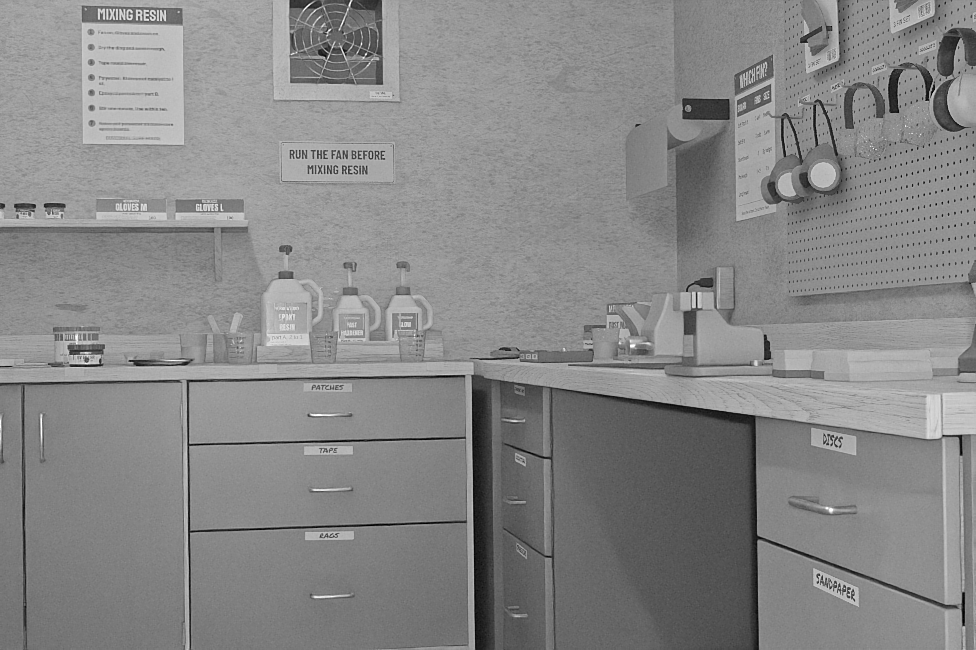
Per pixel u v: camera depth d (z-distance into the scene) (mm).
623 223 4605
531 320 4548
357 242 4454
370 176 4459
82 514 3724
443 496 3891
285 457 3817
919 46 2932
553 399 3309
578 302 4576
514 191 4543
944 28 2829
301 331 4258
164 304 4349
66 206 4302
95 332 4156
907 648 1525
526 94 4554
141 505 3751
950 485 1445
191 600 3770
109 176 4325
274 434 3813
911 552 1514
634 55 4618
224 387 3792
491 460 3883
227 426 3792
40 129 4291
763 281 3880
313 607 3826
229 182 4387
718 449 3377
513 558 3694
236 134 4393
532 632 3466
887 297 3145
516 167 4545
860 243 3219
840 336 3319
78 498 3723
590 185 4587
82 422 3727
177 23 4361
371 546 3855
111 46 4326
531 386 3446
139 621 3746
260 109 4407
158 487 3759
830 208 3378
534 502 3426
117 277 4326
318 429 3834
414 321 4328
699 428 3370
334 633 3835
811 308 3559
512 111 4545
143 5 4349
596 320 4585
